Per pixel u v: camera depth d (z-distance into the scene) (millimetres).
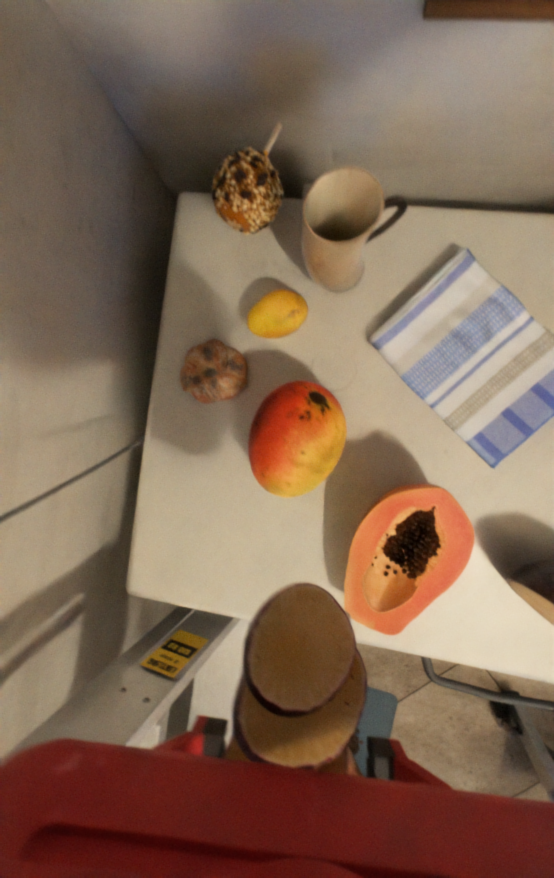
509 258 475
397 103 423
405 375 478
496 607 477
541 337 450
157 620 881
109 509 609
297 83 416
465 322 467
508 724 1175
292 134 489
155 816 107
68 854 96
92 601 595
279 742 158
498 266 477
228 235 522
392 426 494
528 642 472
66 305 450
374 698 1323
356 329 500
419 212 489
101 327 522
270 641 169
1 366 373
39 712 506
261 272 516
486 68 373
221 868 96
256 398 517
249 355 518
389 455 494
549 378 452
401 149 489
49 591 491
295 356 510
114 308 546
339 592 503
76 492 519
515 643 474
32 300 399
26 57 356
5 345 375
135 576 540
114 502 621
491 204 572
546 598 381
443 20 336
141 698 414
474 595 480
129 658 509
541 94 391
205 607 528
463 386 471
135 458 672
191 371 499
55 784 115
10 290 372
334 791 123
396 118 443
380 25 347
